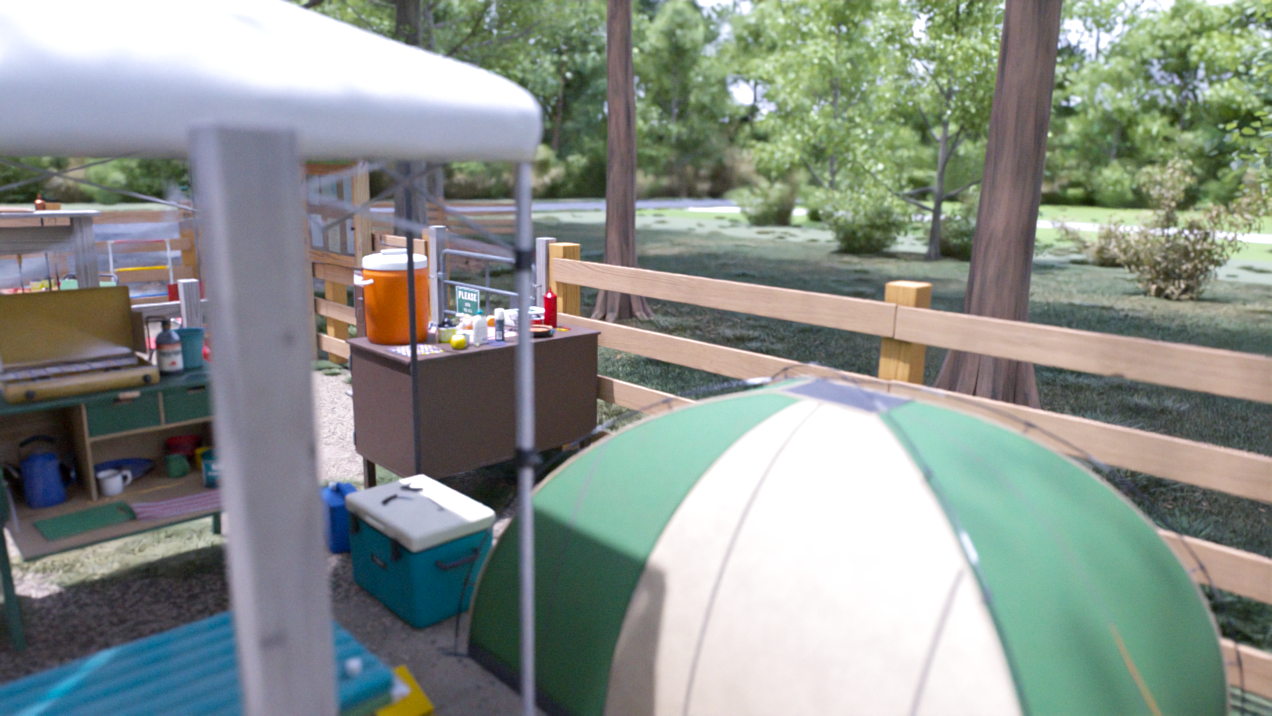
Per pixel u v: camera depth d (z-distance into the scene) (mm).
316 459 1562
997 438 2541
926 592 2003
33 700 2081
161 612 3406
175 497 3333
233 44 1705
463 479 4946
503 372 4410
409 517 3371
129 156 3638
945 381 5910
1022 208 5391
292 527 1551
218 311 1456
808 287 13229
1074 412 6449
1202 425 6121
